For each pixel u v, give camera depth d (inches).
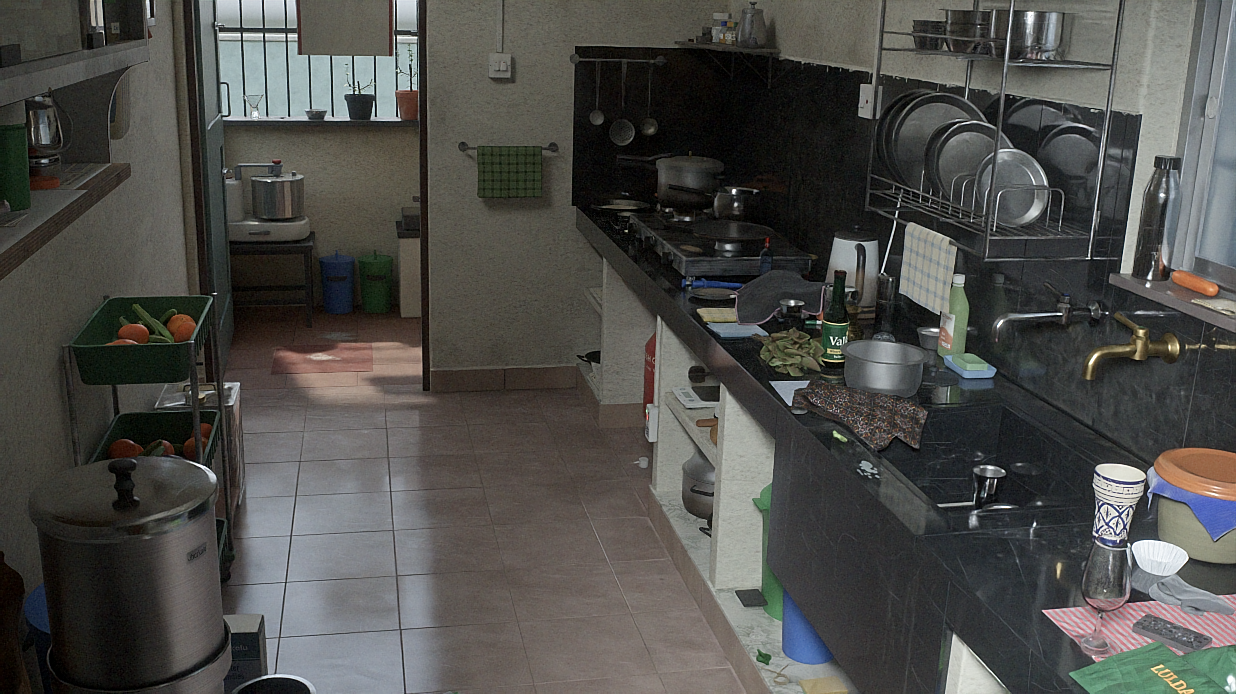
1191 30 87.42
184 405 144.93
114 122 117.99
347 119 237.38
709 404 139.04
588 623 124.75
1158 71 87.99
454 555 138.98
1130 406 90.71
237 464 148.62
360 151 241.14
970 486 102.94
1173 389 85.64
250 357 211.42
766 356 108.73
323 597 128.09
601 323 179.45
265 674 103.39
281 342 221.10
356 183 242.75
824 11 149.09
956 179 103.30
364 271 240.51
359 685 111.88
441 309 192.56
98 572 62.21
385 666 115.28
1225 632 64.00
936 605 72.79
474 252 191.07
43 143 74.23
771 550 102.98
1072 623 64.69
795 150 160.44
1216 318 80.41
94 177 77.72
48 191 71.86
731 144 188.16
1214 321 80.62
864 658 83.80
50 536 62.42
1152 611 66.19
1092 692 57.85
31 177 73.97
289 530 143.84
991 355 111.26
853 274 127.36
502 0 181.04
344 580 132.02
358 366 208.08
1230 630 64.22
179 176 176.53
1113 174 91.93
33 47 58.89
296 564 135.30
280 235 225.56
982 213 102.71
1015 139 105.92
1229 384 79.83
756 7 174.64
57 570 62.86
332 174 241.25
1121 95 90.76
